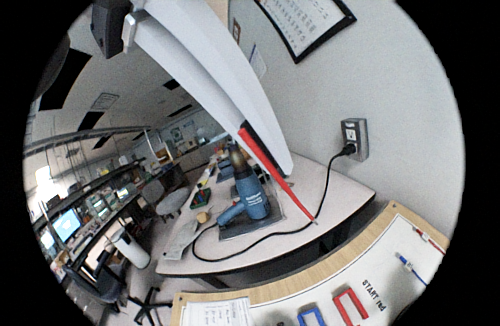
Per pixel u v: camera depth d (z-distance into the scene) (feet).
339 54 0.617
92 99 2.862
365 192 0.859
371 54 0.339
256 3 0.855
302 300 0.341
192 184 12.375
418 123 0.218
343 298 0.230
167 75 6.223
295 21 0.720
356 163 1.025
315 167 1.748
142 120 10.998
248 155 3.352
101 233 2.182
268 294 0.451
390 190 0.594
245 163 1.127
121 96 4.908
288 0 0.506
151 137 18.729
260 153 0.171
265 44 1.584
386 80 0.351
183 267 0.851
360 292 0.196
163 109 11.790
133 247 3.197
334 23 0.400
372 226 0.497
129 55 2.615
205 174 3.692
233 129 0.168
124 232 3.096
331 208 0.954
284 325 0.227
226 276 1.321
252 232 1.105
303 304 0.315
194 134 19.614
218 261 0.863
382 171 0.678
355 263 0.373
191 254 1.010
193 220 1.534
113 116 5.952
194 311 0.372
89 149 6.563
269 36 1.332
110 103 4.549
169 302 1.755
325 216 0.912
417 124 0.229
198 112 18.743
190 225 1.425
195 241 1.192
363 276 0.268
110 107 4.886
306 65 1.110
